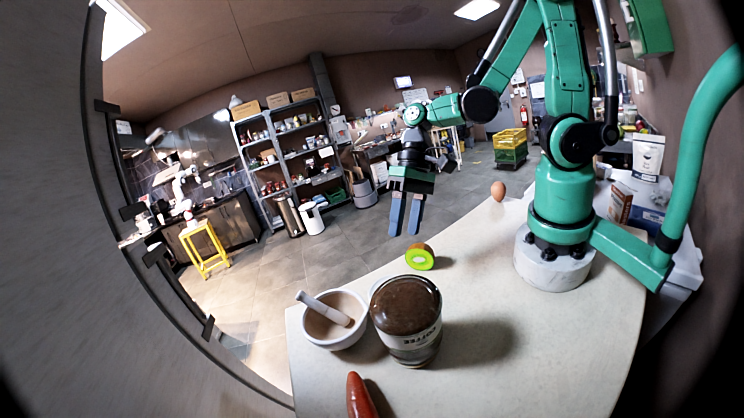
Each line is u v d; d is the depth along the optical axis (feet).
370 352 0.616
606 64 0.198
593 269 0.399
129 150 5.308
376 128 12.632
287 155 9.705
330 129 10.142
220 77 8.075
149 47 3.294
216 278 6.427
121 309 0.363
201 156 8.363
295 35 7.244
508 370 0.314
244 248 8.868
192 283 6.194
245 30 5.456
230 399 0.603
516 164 8.351
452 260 1.001
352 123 11.188
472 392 0.307
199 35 4.381
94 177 0.461
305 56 9.838
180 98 7.729
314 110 11.168
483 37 10.938
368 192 9.775
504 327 0.483
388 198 10.122
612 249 0.265
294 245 7.988
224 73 7.895
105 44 1.737
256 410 0.696
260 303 4.724
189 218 6.513
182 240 5.903
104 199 0.509
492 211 1.281
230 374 0.820
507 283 0.673
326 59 10.949
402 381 0.449
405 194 0.857
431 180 0.927
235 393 0.686
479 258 0.919
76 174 0.324
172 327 0.631
